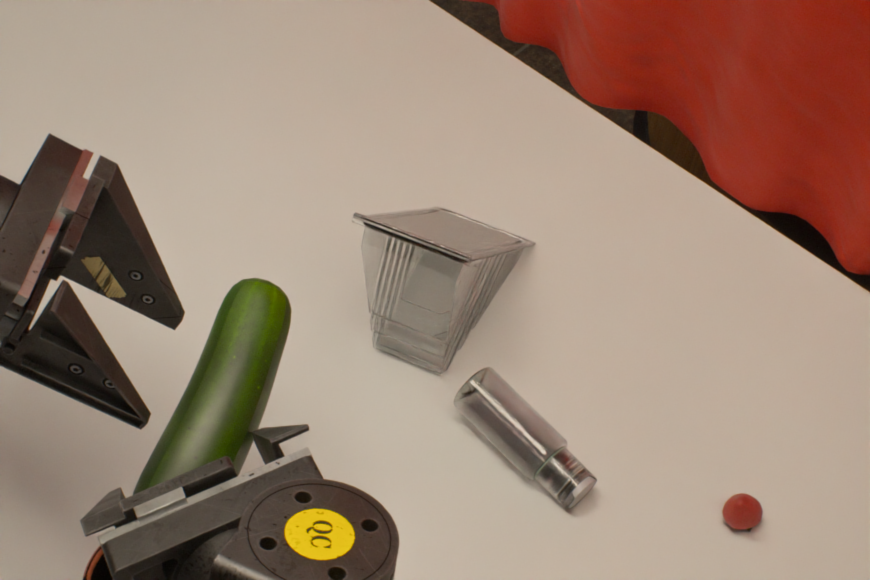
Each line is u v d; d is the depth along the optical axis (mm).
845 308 970
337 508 532
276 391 920
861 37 876
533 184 1032
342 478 882
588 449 898
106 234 702
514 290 973
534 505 874
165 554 602
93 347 651
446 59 1109
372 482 881
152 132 1055
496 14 2356
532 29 1108
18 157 1037
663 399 922
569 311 964
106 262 717
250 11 1137
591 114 1076
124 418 698
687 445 902
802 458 898
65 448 890
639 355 943
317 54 1109
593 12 1020
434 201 1020
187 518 611
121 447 892
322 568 506
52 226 648
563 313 963
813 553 858
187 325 950
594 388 926
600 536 862
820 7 866
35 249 635
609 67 1047
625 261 991
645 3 993
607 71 1051
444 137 1058
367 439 899
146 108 1069
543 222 1011
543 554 854
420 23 1133
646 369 936
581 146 1056
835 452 901
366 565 510
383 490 877
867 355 947
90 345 649
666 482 885
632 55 1034
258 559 504
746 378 934
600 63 1048
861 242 964
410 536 859
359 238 998
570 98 1086
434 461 891
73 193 660
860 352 949
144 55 1104
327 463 888
